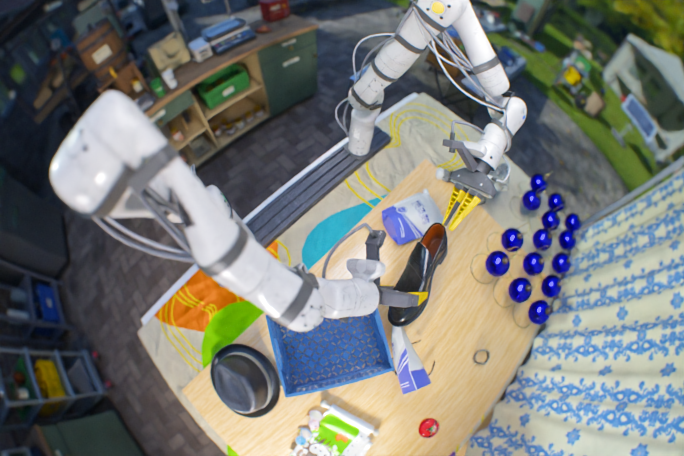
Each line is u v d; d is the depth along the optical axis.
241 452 0.583
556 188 2.185
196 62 1.335
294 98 2.127
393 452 0.618
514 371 0.731
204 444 1.157
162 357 0.683
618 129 3.251
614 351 0.374
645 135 2.250
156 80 1.111
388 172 1.023
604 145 2.778
